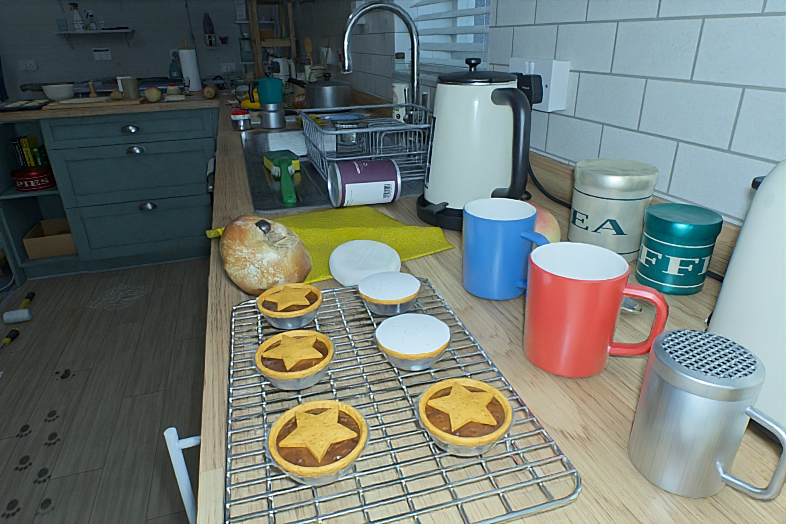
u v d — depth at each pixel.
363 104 2.137
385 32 1.762
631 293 0.396
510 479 0.329
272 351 0.395
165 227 2.761
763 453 0.343
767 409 0.346
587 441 0.358
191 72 2.854
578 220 0.640
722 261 0.599
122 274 2.765
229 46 4.916
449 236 0.732
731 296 0.370
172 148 2.608
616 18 0.725
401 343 0.402
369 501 0.315
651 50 0.674
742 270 0.358
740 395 0.275
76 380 1.894
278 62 2.642
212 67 4.943
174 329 2.222
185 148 2.627
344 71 1.270
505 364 0.445
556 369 0.423
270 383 0.427
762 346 0.345
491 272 0.536
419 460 0.324
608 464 0.338
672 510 0.304
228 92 2.908
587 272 0.454
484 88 0.686
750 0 0.536
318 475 0.292
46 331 2.225
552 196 0.872
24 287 2.639
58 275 2.757
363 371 0.414
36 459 1.531
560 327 0.405
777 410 0.339
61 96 2.651
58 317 2.339
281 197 0.945
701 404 0.283
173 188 2.687
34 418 1.702
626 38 0.713
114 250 2.718
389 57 1.759
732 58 0.566
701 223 0.522
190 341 2.130
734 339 0.368
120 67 4.704
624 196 0.594
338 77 2.617
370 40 1.955
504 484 0.325
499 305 0.542
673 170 0.668
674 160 0.664
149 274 2.758
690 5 0.607
